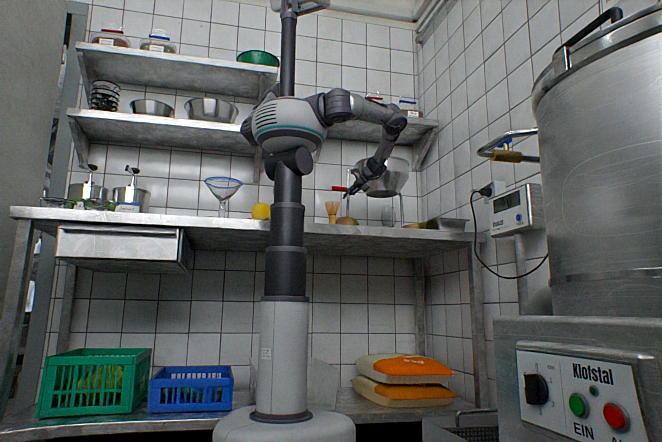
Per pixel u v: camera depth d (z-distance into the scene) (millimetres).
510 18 1859
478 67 2085
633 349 565
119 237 1600
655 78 624
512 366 788
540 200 1548
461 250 2136
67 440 1983
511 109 1823
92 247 1574
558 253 745
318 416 1337
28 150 1920
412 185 2601
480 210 1997
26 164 1909
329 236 1824
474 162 2068
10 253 1816
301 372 1313
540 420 674
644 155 617
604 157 659
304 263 1397
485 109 2005
